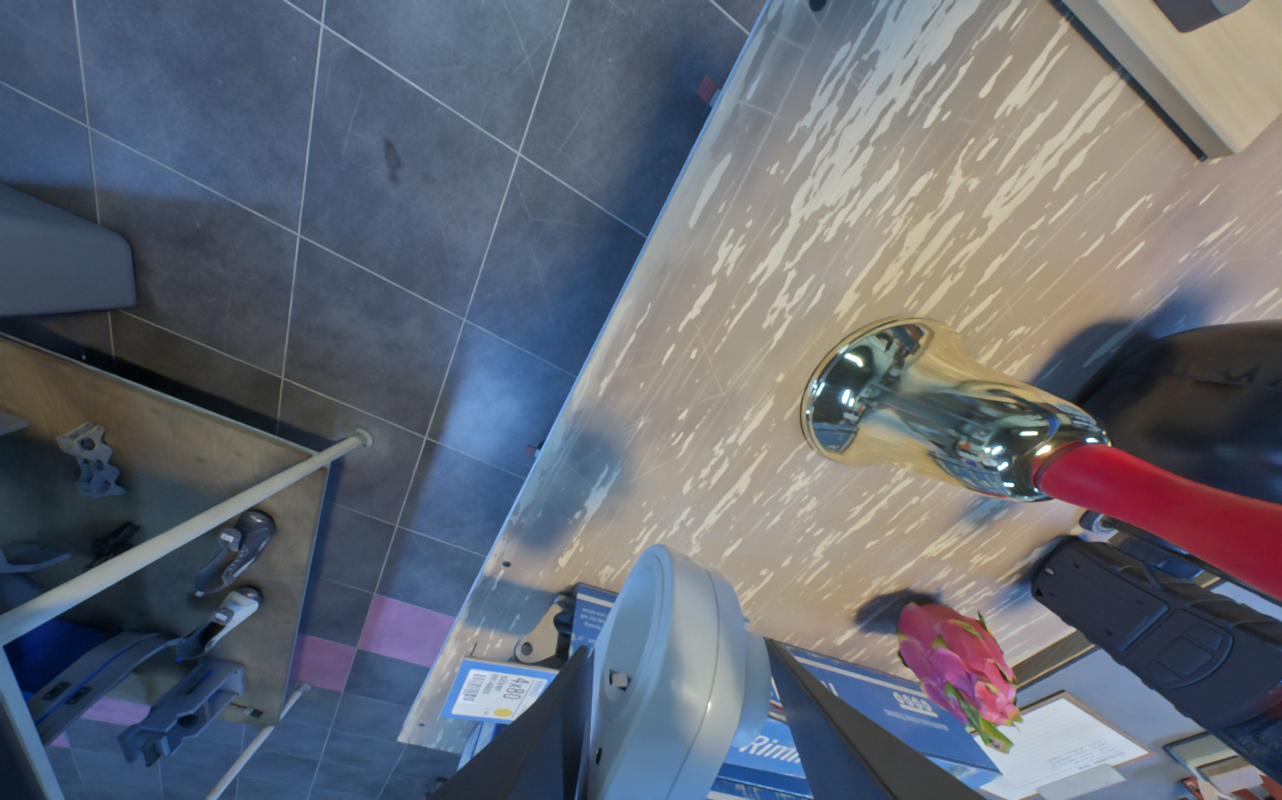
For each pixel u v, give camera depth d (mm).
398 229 834
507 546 265
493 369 997
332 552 1302
